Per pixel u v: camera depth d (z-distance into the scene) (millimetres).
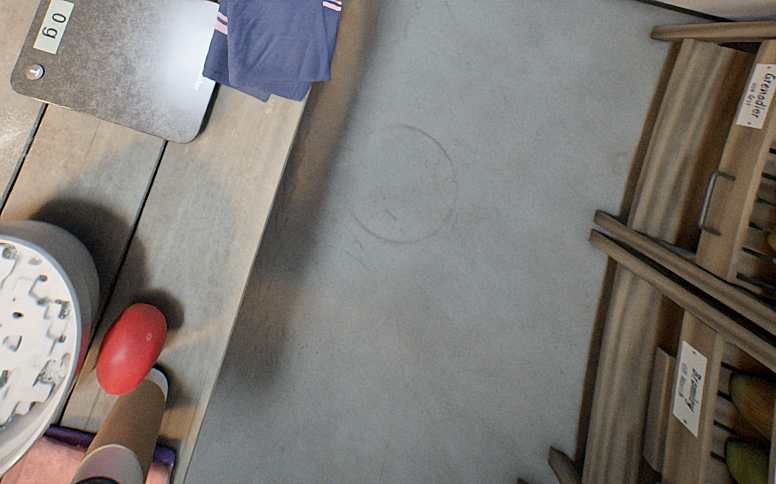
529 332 1310
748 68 1219
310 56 474
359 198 1324
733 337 963
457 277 1316
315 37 474
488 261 1317
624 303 1197
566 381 1306
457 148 1329
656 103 1333
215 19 466
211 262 475
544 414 1303
